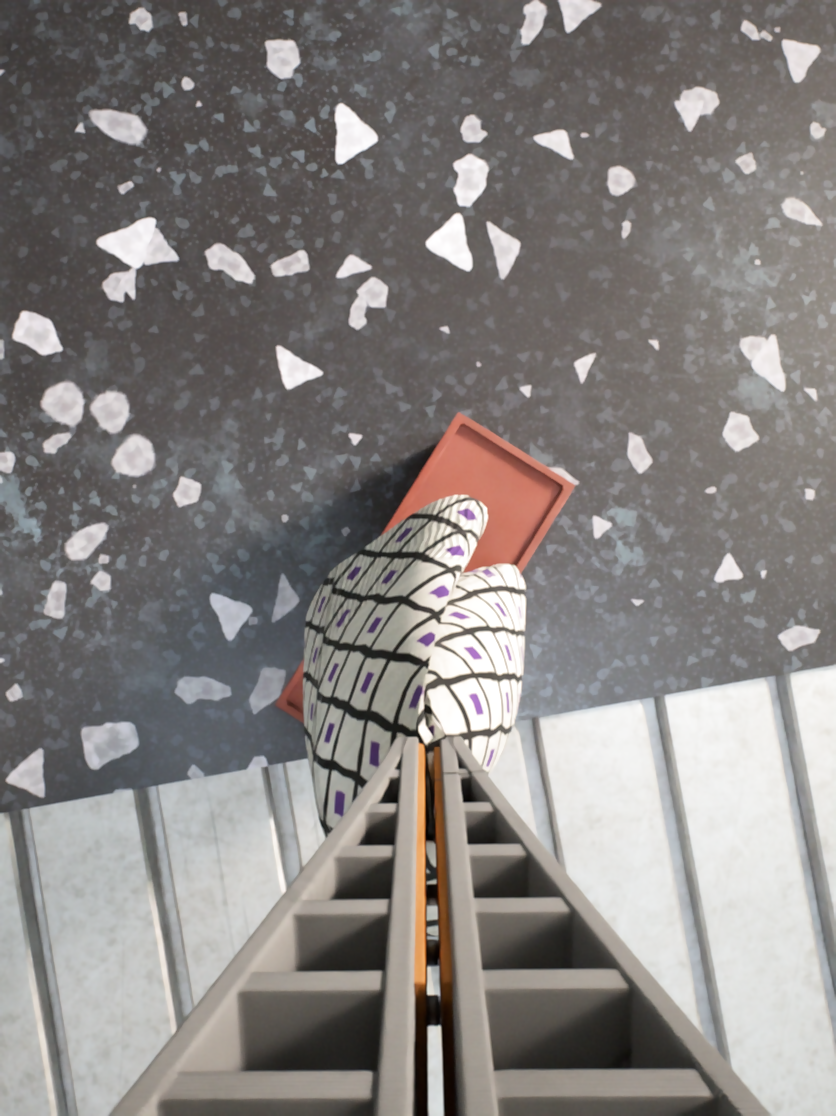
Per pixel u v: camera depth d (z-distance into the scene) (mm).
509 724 228
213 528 381
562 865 383
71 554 380
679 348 387
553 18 390
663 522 384
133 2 387
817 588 385
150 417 382
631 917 382
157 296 384
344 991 83
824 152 390
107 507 381
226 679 380
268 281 385
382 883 112
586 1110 69
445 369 385
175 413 383
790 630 384
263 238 385
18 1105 376
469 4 390
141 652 379
